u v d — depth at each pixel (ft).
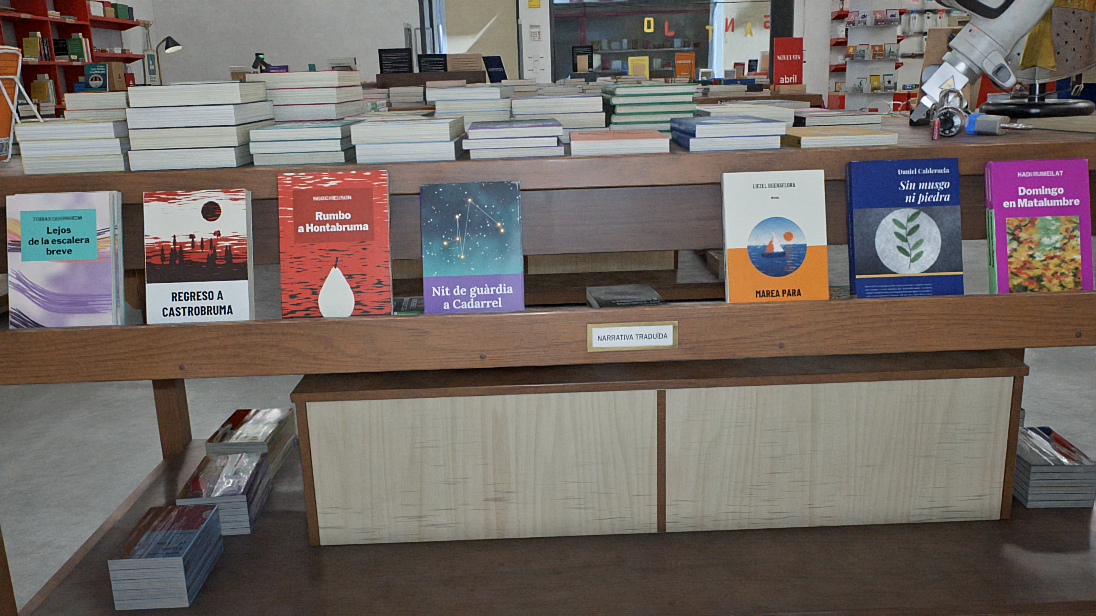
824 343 4.013
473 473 5.713
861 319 3.989
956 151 4.244
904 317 3.991
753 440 5.695
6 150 4.864
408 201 4.369
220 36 35.290
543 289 12.568
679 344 4.001
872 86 27.790
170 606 5.176
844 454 5.730
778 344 4.010
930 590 5.107
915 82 36.168
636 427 5.659
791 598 5.074
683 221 4.419
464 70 14.266
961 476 5.783
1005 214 4.164
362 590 5.293
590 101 4.953
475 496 5.752
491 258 4.141
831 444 5.712
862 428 5.690
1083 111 5.685
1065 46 5.545
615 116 5.015
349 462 5.679
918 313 3.987
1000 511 5.854
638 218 4.411
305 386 5.651
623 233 4.427
